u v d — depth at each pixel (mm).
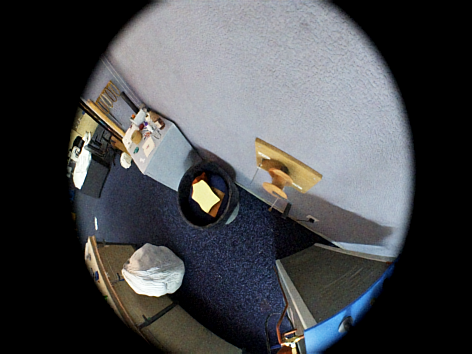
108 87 596
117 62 461
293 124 296
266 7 104
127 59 387
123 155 1789
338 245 1015
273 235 1241
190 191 989
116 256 867
